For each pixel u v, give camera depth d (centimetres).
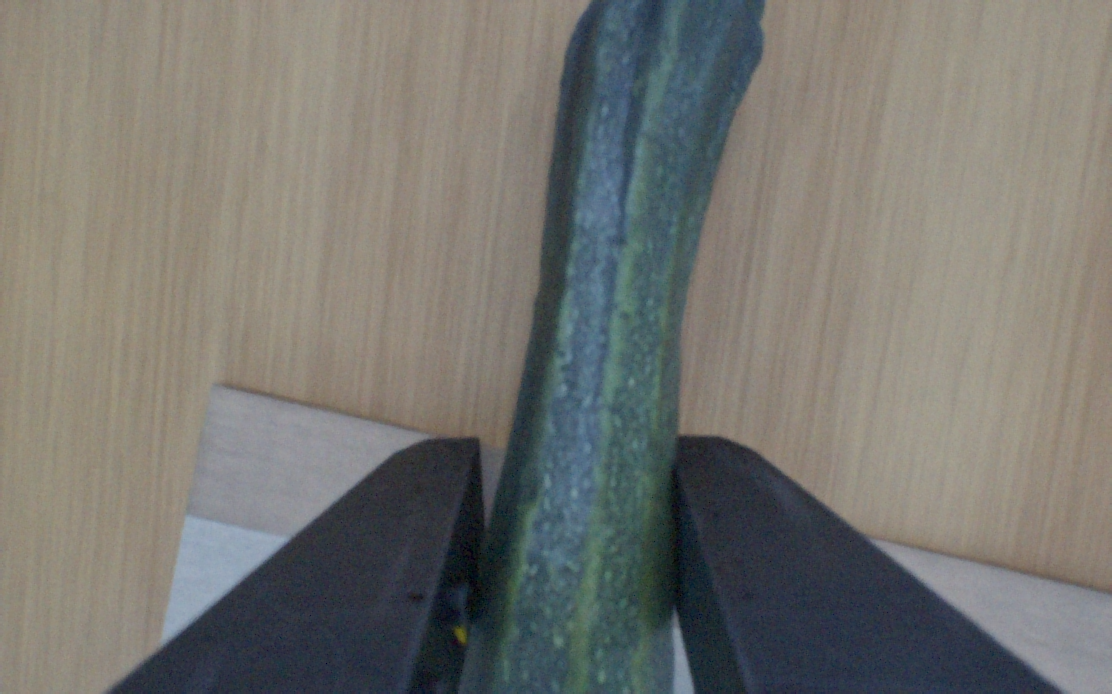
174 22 12.2
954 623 6.7
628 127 8.7
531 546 9.0
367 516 8.7
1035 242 12.3
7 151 12.4
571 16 12.1
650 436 9.0
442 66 12.2
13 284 12.6
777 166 12.3
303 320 12.6
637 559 9.0
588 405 8.9
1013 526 12.7
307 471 12.3
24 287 12.6
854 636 6.5
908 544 12.6
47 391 12.8
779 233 12.4
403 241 12.5
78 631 13.1
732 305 12.5
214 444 12.3
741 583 7.3
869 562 7.6
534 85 12.2
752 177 12.3
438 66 12.2
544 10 12.1
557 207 9.3
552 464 9.0
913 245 12.3
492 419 12.7
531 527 9.0
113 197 12.5
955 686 5.9
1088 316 12.4
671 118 8.7
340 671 6.2
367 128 12.3
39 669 13.2
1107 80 12.1
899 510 12.7
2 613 13.1
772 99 12.2
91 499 12.9
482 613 9.6
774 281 12.4
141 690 6.1
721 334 12.5
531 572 9.0
